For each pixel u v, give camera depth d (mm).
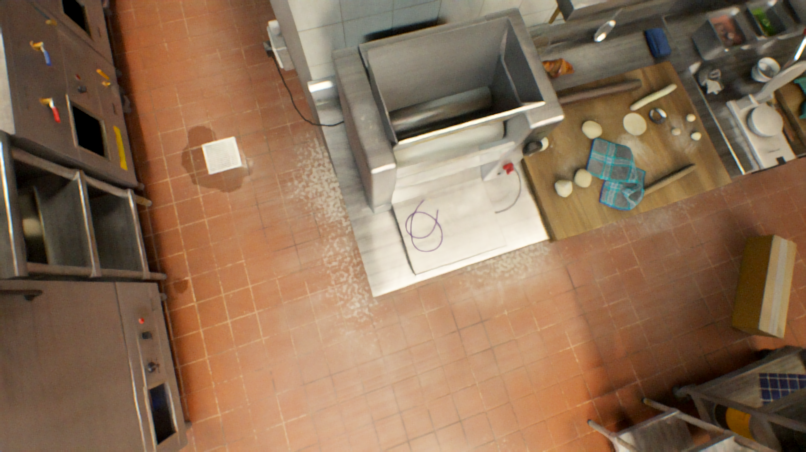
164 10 2274
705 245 2200
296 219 2061
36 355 1089
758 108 1309
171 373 1694
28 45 1435
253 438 1820
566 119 1263
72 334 1234
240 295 1956
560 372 1988
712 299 2132
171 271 1957
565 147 1240
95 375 1275
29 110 1342
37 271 1205
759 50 1417
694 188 1242
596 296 2088
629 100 1296
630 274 2129
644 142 1266
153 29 2242
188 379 1854
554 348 2012
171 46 2228
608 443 1929
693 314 2106
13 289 1034
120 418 1325
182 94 2168
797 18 1347
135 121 2114
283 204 2074
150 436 1444
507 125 892
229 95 2189
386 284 1135
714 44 1324
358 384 1905
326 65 1107
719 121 1340
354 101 776
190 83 2186
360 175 1159
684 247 2188
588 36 1376
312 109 1319
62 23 1693
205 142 2116
